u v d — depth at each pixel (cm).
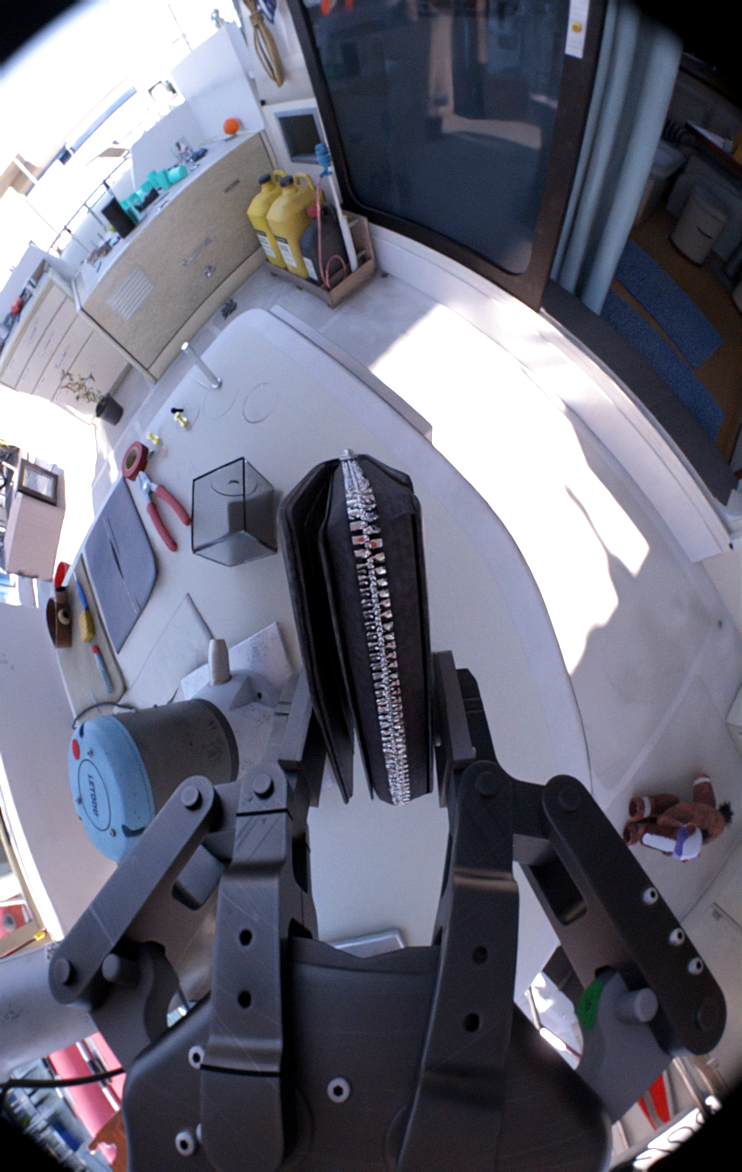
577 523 93.1
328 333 126.3
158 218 88.5
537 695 28.5
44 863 40.6
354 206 100.9
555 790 5.2
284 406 39.7
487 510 32.0
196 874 6.1
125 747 15.1
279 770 6.7
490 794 5.4
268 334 42.7
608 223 49.7
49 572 158.0
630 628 84.2
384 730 7.1
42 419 130.4
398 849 29.7
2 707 52.2
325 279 119.6
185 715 22.1
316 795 8.0
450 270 96.1
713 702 69.9
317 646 7.8
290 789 6.6
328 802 32.1
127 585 42.8
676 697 75.8
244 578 37.7
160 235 95.6
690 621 77.1
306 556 7.9
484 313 99.9
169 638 39.6
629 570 86.4
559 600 92.2
